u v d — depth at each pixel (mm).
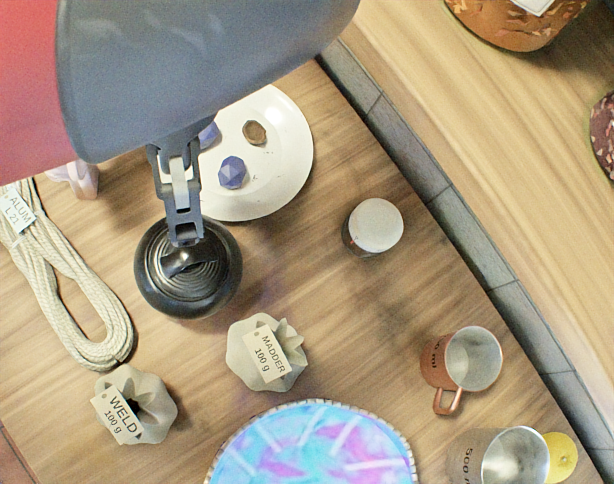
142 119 138
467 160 287
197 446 575
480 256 717
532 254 281
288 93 719
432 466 628
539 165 298
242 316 627
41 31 105
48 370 558
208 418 587
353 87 750
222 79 145
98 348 554
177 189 349
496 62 312
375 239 624
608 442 663
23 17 102
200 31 126
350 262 675
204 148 665
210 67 137
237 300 631
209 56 134
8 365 548
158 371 588
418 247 701
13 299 569
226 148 672
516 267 296
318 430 578
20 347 557
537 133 304
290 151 683
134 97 128
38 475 523
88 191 596
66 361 566
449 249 711
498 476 638
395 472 559
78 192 597
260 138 677
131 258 615
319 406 545
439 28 309
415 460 625
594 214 299
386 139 756
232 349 570
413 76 293
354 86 747
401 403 641
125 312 580
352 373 638
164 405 530
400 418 636
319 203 686
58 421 546
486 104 301
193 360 601
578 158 308
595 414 662
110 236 616
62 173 460
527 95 311
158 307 541
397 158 759
